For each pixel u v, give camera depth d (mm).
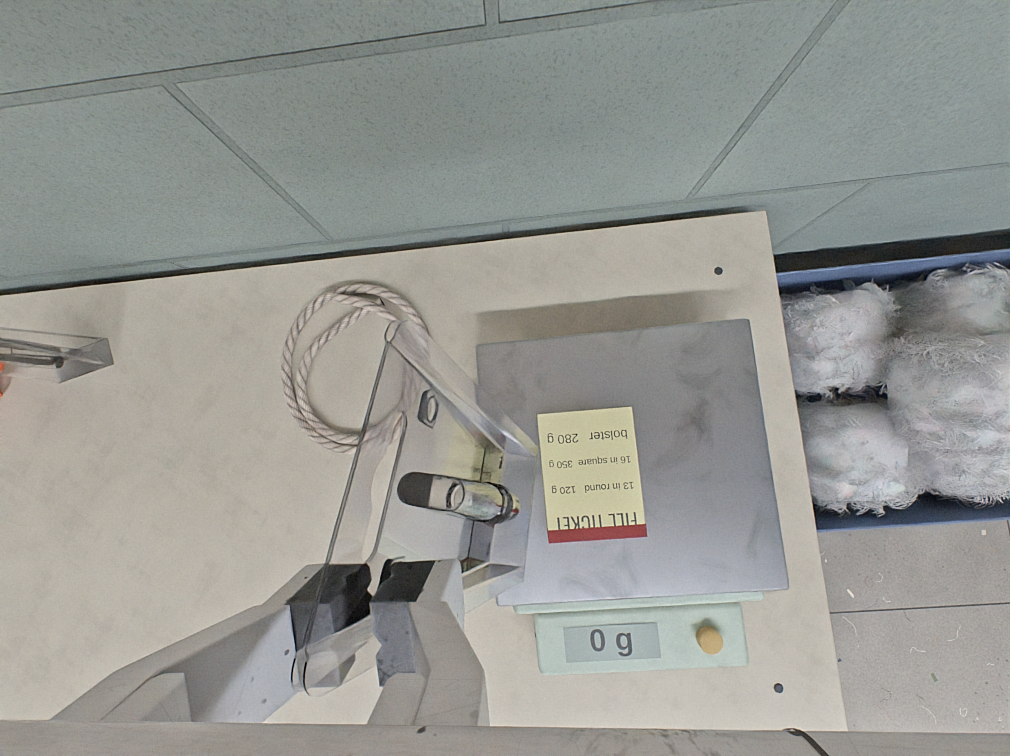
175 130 253
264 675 66
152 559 406
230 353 421
